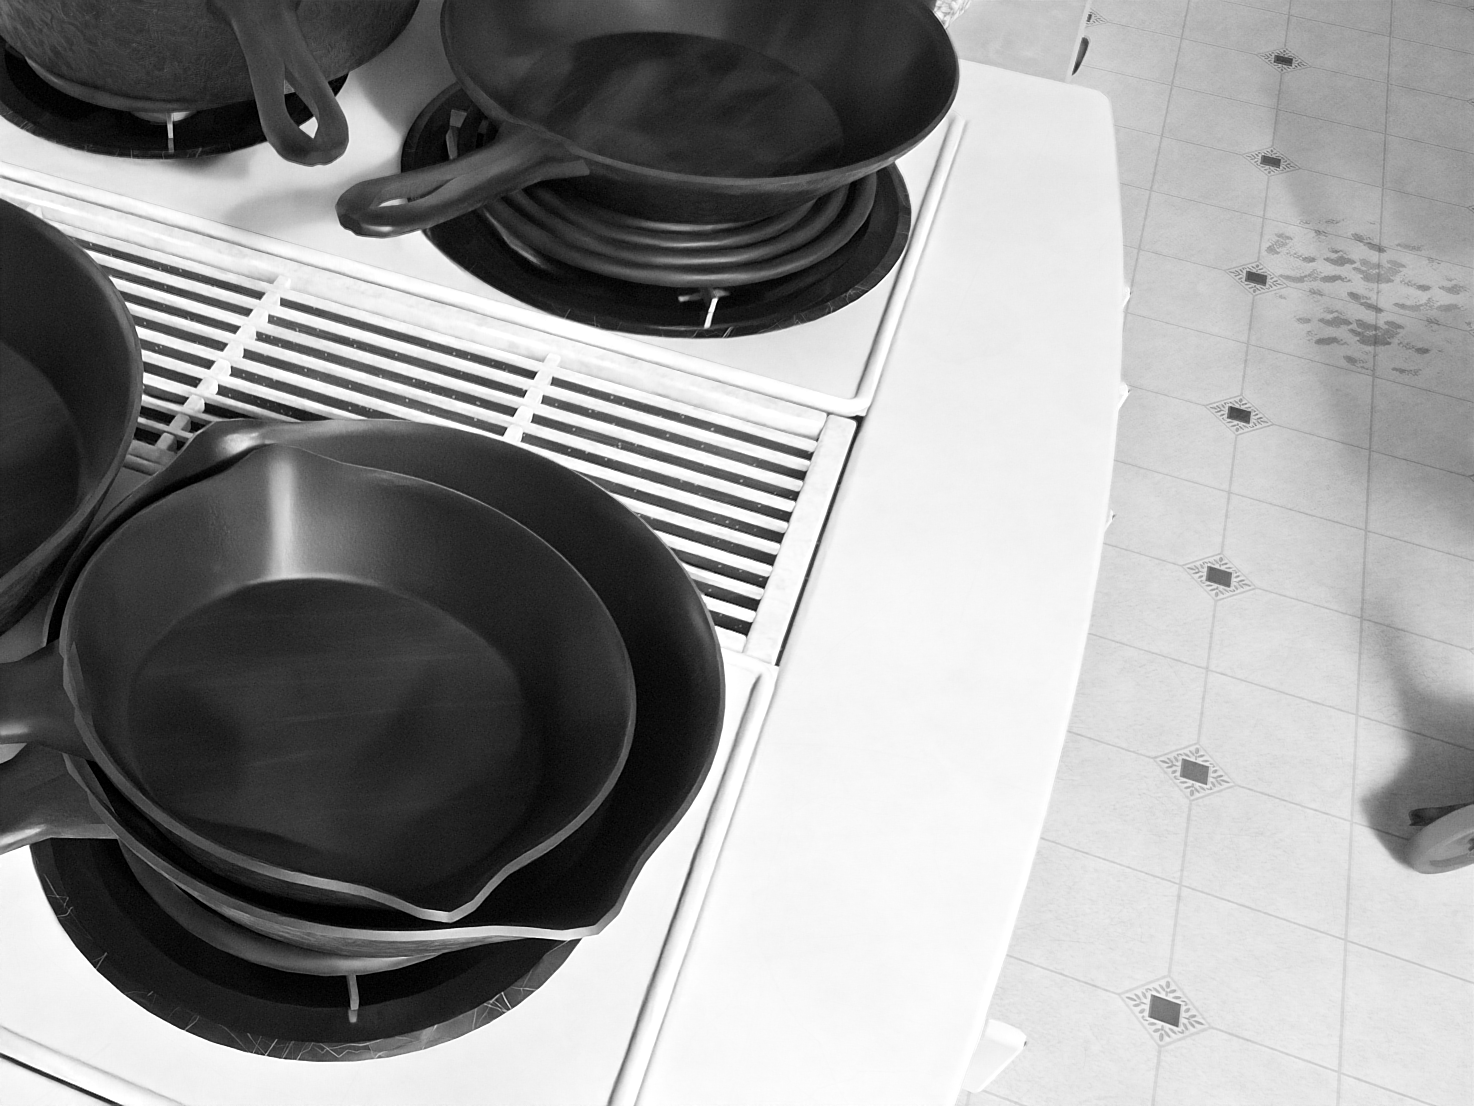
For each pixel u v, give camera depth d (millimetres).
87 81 684
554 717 466
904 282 644
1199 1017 1494
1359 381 2052
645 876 474
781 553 557
